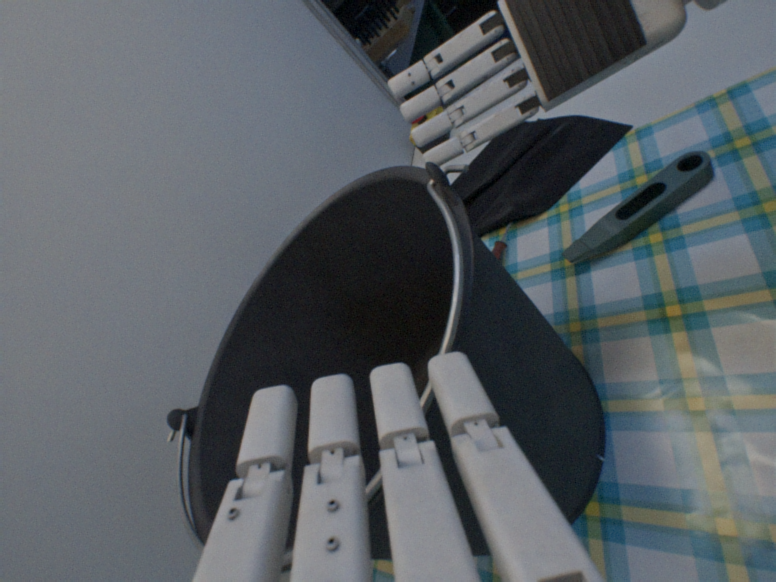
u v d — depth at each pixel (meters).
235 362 0.382
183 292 0.431
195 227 0.460
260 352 0.402
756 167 0.363
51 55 0.394
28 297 0.335
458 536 0.073
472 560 0.069
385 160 0.785
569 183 0.511
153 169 0.441
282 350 0.418
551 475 0.265
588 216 0.467
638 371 0.351
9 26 0.374
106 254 0.386
